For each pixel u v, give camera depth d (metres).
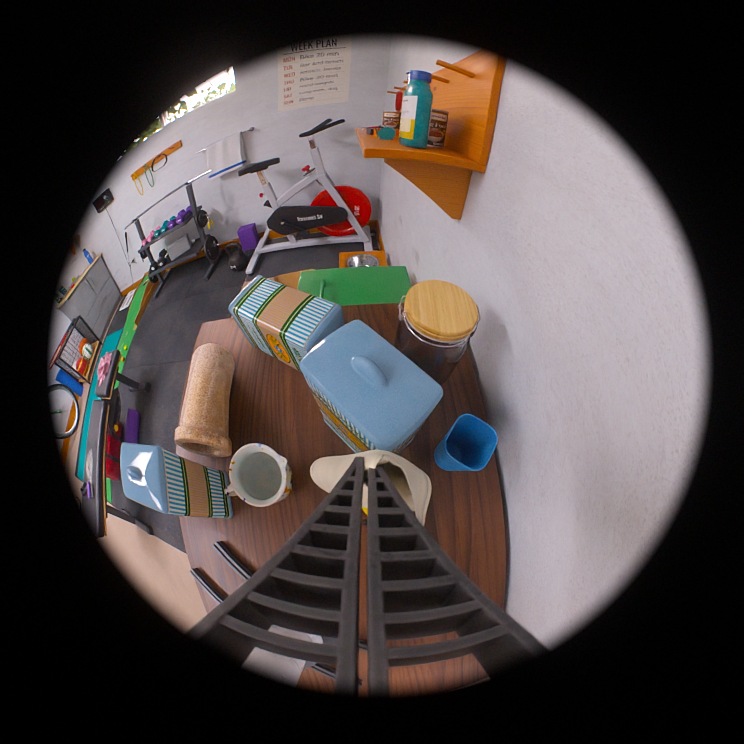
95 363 1.067
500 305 0.362
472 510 0.320
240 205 1.453
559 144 0.104
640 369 0.107
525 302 0.294
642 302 0.094
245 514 0.294
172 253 1.287
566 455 0.214
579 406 0.201
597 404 0.171
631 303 0.111
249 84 0.382
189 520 0.259
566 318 0.216
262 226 1.709
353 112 0.910
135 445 0.159
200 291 1.495
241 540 0.267
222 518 0.281
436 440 0.379
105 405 0.550
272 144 1.033
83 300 0.716
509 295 0.332
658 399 0.079
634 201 0.056
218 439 0.285
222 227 1.579
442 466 0.335
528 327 0.295
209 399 0.305
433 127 0.276
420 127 0.241
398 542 0.056
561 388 0.234
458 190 0.378
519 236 0.273
